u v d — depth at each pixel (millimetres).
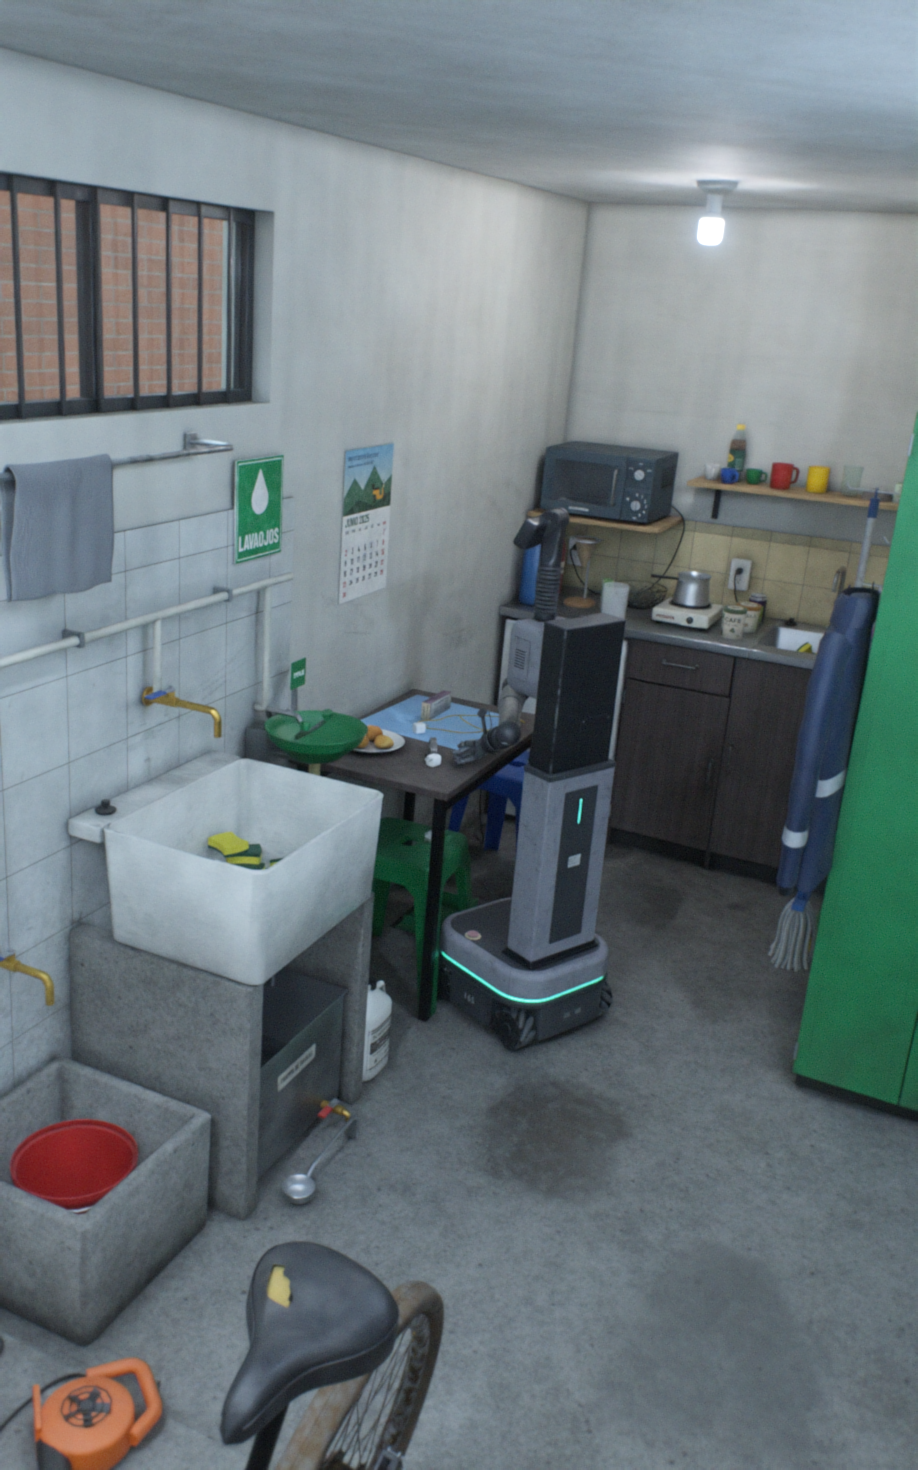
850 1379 2636
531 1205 3064
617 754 4961
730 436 4988
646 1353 2663
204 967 2810
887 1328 2775
